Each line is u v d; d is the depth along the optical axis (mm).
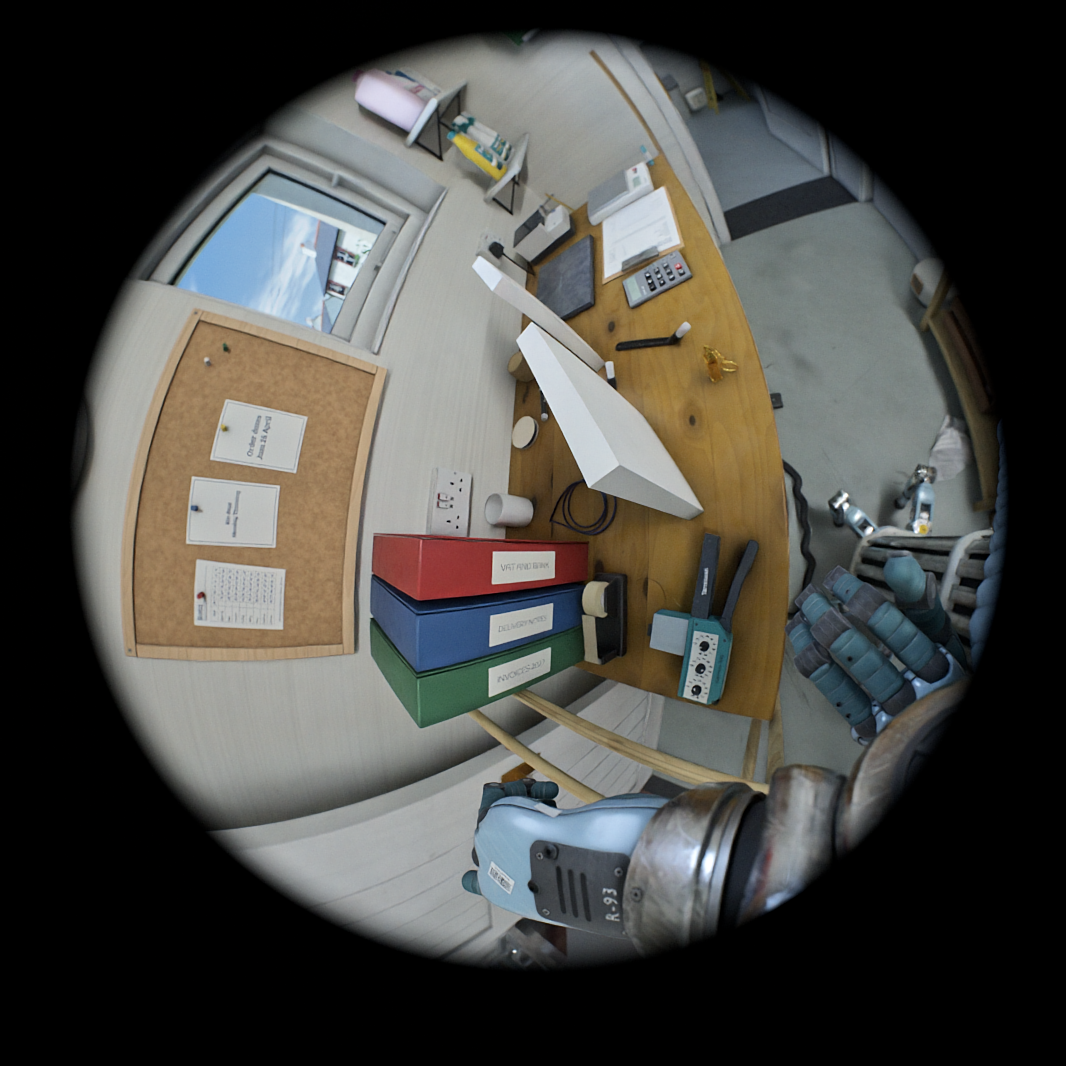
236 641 273
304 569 373
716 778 174
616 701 744
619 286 552
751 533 330
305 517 383
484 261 420
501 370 759
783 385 922
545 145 732
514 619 376
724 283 374
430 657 280
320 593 388
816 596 90
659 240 474
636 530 463
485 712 618
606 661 400
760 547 318
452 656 301
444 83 420
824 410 796
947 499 422
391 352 522
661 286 459
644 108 510
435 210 578
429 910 223
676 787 922
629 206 545
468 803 348
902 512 555
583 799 259
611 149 725
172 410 219
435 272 600
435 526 547
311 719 339
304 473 385
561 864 51
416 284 561
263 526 330
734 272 1070
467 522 605
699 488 394
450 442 626
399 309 531
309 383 389
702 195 855
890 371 581
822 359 792
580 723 297
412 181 565
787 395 910
